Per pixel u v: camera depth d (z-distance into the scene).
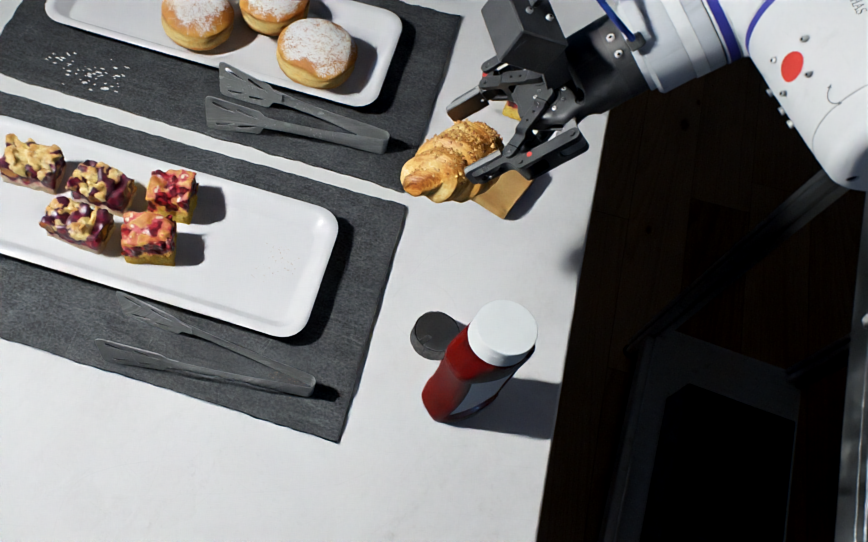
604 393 1.989
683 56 0.632
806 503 1.887
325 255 0.898
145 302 0.886
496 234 0.956
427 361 0.876
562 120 0.685
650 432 1.788
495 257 0.941
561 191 0.989
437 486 0.812
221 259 0.911
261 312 0.882
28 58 1.041
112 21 1.072
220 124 1.006
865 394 1.022
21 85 1.029
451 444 0.833
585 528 1.834
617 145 2.350
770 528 1.602
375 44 1.074
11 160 0.915
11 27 1.064
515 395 0.862
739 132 2.389
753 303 2.125
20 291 0.886
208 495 0.798
